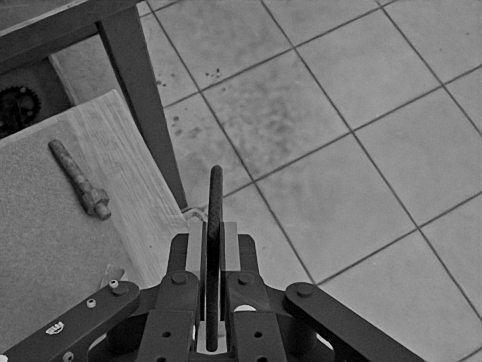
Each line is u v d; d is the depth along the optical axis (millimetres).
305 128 1444
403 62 1522
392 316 1263
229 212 1355
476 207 1364
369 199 1370
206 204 1364
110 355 150
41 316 389
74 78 1222
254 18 1575
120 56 624
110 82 1218
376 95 1482
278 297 156
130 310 145
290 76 1503
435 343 1241
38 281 398
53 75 1220
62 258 405
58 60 1239
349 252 1319
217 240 189
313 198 1370
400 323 1257
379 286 1289
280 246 1324
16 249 407
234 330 127
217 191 199
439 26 1568
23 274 400
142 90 719
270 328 128
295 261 1310
